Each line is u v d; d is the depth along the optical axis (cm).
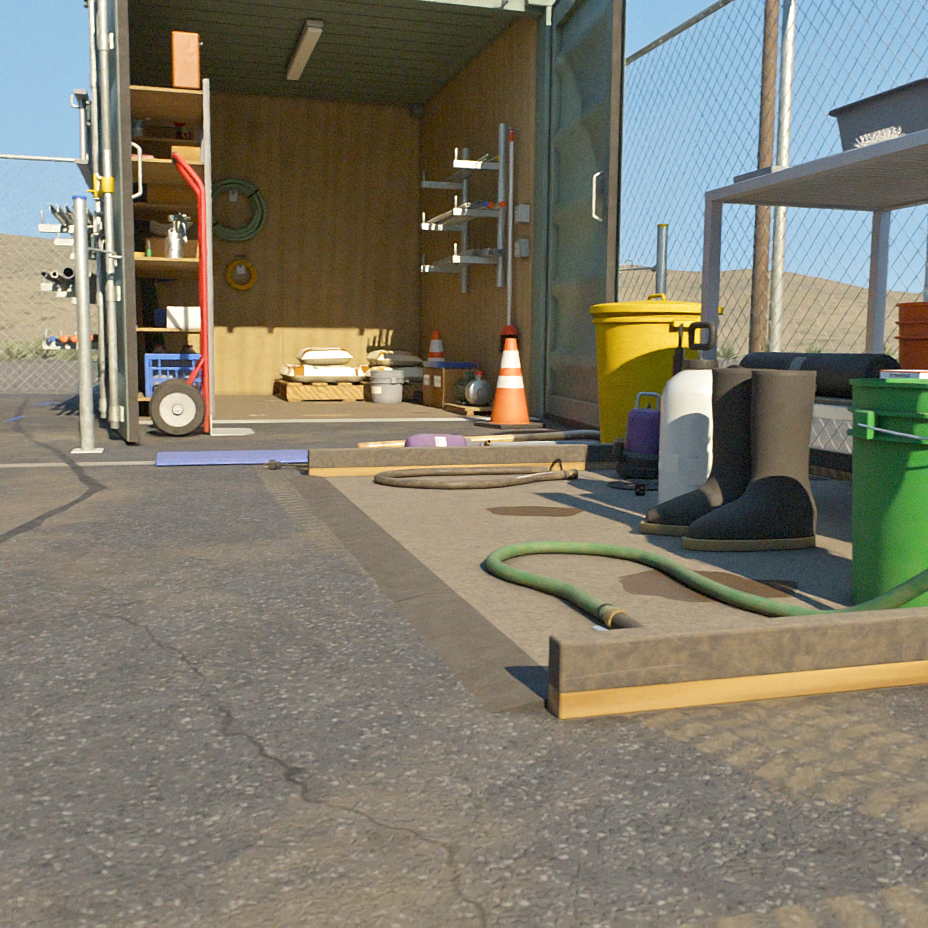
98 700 119.7
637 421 323.0
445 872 81.4
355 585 178.4
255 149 813.8
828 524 243.1
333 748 106.2
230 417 578.1
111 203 418.5
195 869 81.4
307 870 81.5
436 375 684.9
